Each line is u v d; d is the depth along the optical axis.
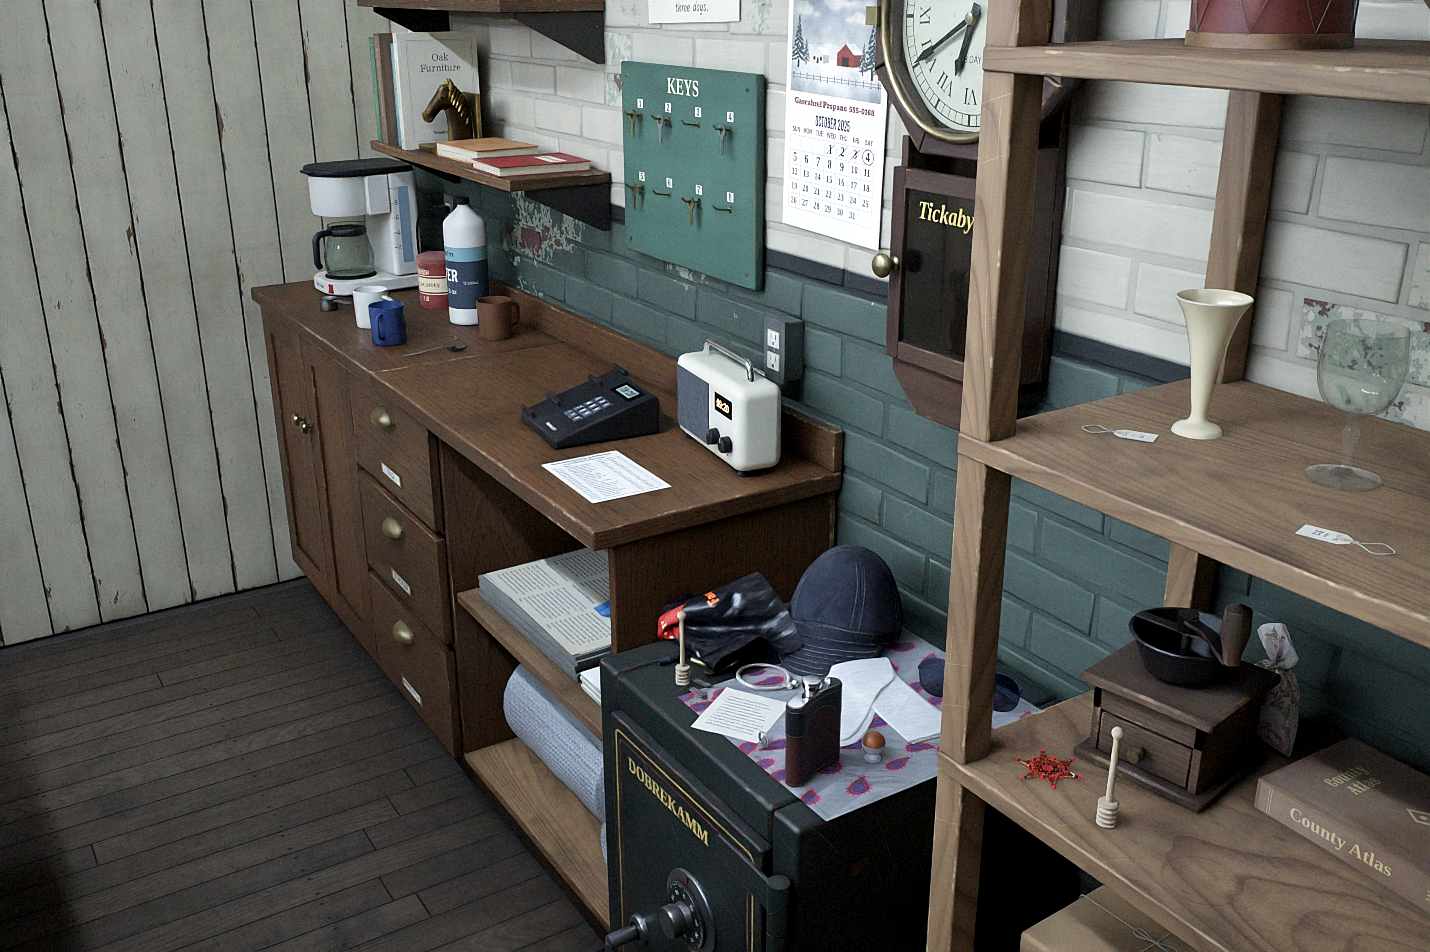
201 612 3.692
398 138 3.077
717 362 2.232
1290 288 1.425
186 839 2.718
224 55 3.352
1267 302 1.450
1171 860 1.264
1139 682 1.374
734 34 2.210
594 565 2.685
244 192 3.477
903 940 1.698
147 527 3.598
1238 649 1.266
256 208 3.505
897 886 1.659
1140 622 1.413
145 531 3.598
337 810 2.810
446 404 2.527
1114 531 1.702
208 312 3.517
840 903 1.608
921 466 2.010
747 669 1.889
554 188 2.612
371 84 3.573
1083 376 1.697
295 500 3.647
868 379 2.082
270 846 2.695
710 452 2.266
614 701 1.903
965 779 1.412
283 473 3.673
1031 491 1.818
